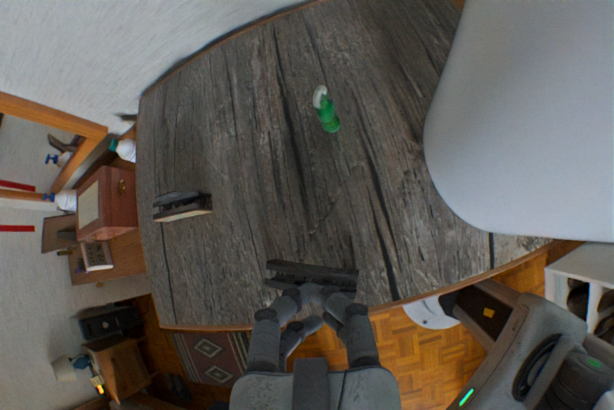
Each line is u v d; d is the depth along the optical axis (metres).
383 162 0.243
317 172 0.262
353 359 0.115
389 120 0.243
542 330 0.193
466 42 0.078
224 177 0.294
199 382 1.347
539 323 0.197
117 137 0.491
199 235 0.301
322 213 0.258
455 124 0.126
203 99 0.316
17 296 0.375
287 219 0.268
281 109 0.278
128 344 1.280
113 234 0.497
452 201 0.196
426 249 0.226
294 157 0.270
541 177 0.065
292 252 0.265
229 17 0.292
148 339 1.513
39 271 0.536
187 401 1.339
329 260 0.253
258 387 0.091
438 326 0.942
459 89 0.105
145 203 0.338
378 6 0.249
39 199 0.493
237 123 0.294
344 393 0.084
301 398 0.068
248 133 0.288
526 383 0.186
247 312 0.277
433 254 0.224
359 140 0.251
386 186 0.241
